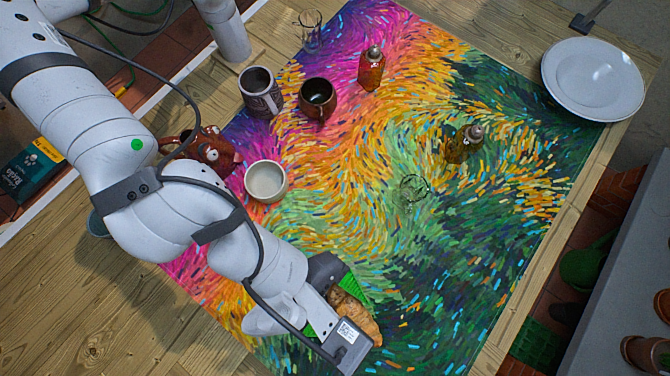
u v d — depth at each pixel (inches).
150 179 9.27
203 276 26.27
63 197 28.50
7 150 65.02
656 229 44.99
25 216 28.08
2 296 25.86
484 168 29.21
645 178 48.70
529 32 34.18
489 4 35.44
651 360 35.62
